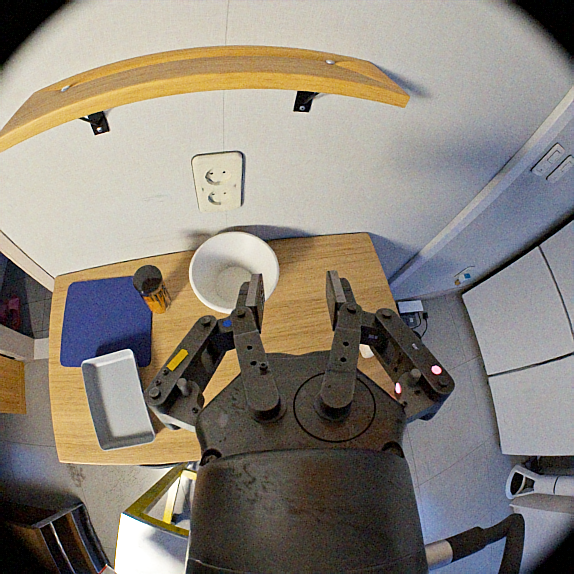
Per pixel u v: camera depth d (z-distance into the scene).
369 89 0.177
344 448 0.058
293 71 0.160
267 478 0.050
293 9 0.152
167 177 0.335
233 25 0.160
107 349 0.410
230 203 0.416
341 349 0.107
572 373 0.747
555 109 0.241
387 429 0.082
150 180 0.328
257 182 0.398
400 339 0.116
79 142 0.219
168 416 0.095
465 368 1.411
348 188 0.459
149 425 0.375
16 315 1.000
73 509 0.641
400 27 0.172
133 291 0.463
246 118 0.281
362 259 0.587
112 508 0.786
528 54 0.158
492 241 0.882
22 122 0.102
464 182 0.484
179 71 0.141
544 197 0.584
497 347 1.283
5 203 0.224
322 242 0.586
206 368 0.131
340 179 0.431
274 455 0.055
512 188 0.522
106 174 0.285
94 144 0.234
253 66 0.155
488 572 0.772
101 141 0.235
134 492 0.858
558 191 0.551
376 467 0.054
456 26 0.156
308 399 0.095
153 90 0.138
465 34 0.164
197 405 0.100
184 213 0.420
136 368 0.387
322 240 0.588
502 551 0.854
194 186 0.369
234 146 0.319
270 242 0.562
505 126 0.315
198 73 0.141
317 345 0.492
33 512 0.515
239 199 0.413
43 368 0.970
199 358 0.118
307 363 0.110
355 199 0.495
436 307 1.543
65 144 0.210
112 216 0.364
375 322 0.132
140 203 0.363
